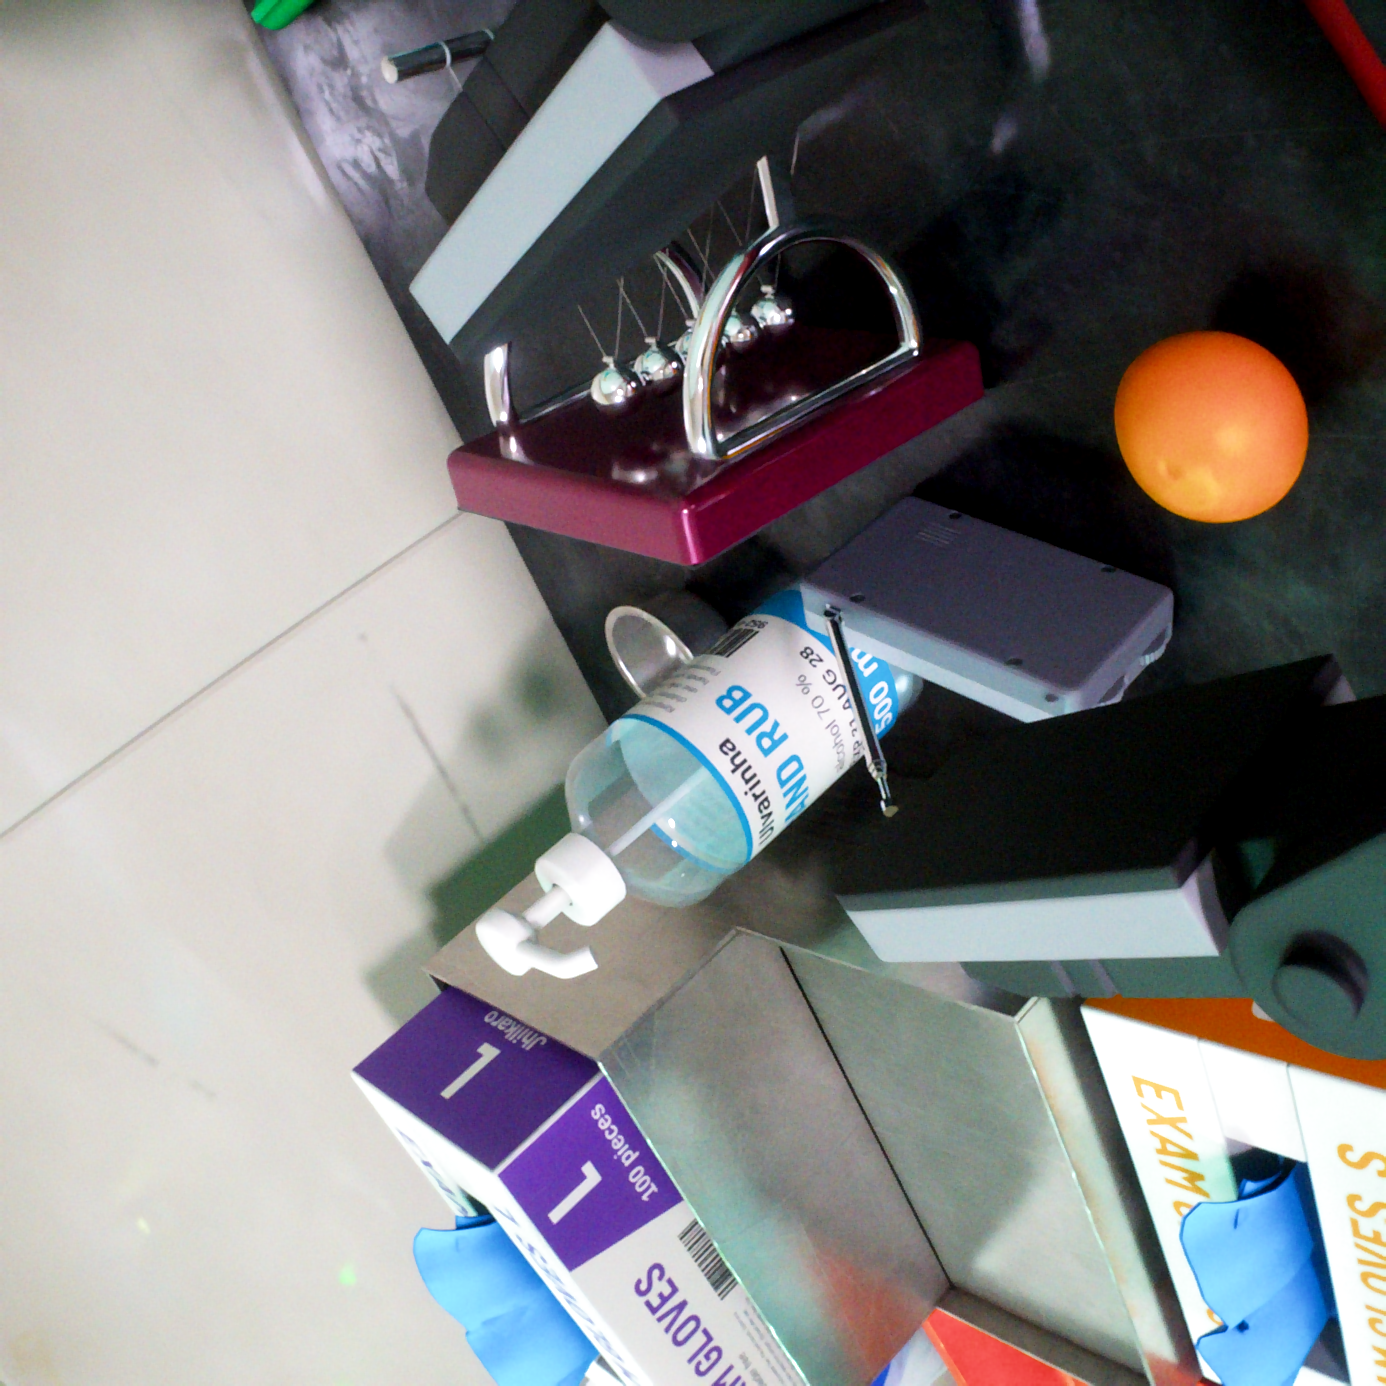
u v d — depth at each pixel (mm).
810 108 88
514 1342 595
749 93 72
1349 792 74
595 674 748
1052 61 347
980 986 464
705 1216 558
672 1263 560
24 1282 595
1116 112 344
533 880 649
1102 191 362
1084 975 96
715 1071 553
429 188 95
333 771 678
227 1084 656
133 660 610
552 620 750
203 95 597
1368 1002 69
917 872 99
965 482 469
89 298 578
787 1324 596
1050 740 106
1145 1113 463
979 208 395
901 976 485
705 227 482
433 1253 572
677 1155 545
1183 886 77
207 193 606
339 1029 693
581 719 768
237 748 646
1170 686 456
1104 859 82
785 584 578
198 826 637
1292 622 404
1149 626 421
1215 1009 426
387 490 682
